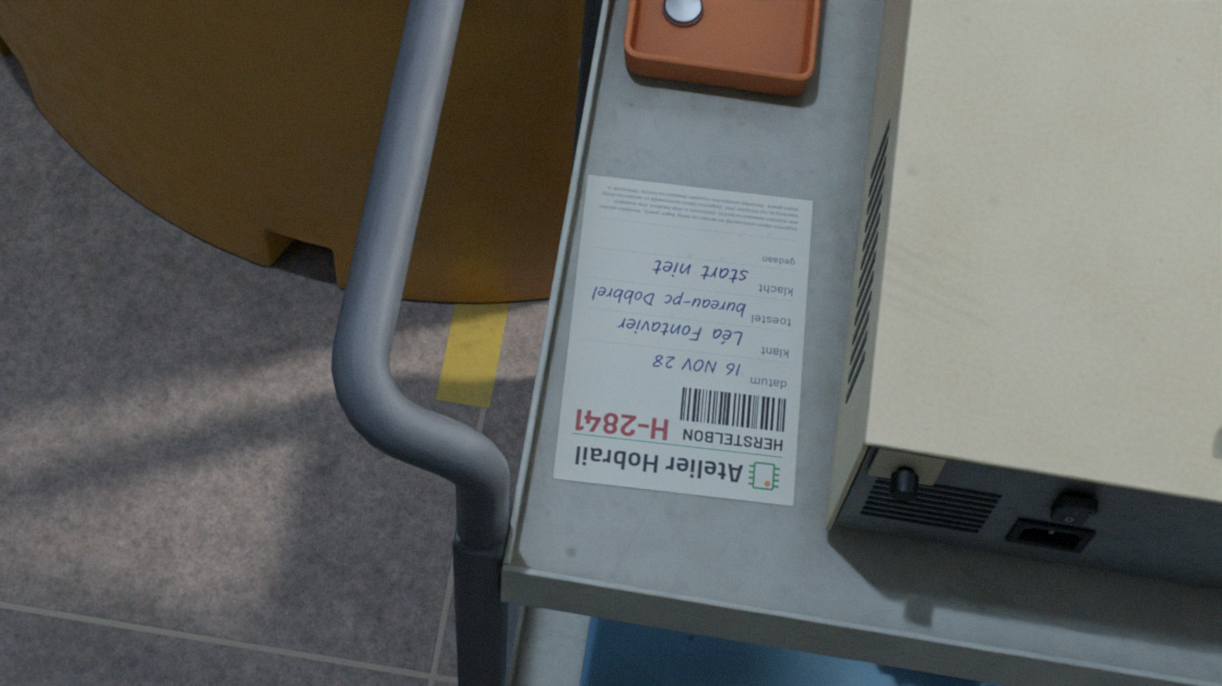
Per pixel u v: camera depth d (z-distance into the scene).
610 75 0.980
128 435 1.690
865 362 0.831
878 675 1.168
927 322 0.816
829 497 0.885
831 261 0.947
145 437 1.690
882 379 0.805
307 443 1.696
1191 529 0.830
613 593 0.870
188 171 1.649
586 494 0.895
